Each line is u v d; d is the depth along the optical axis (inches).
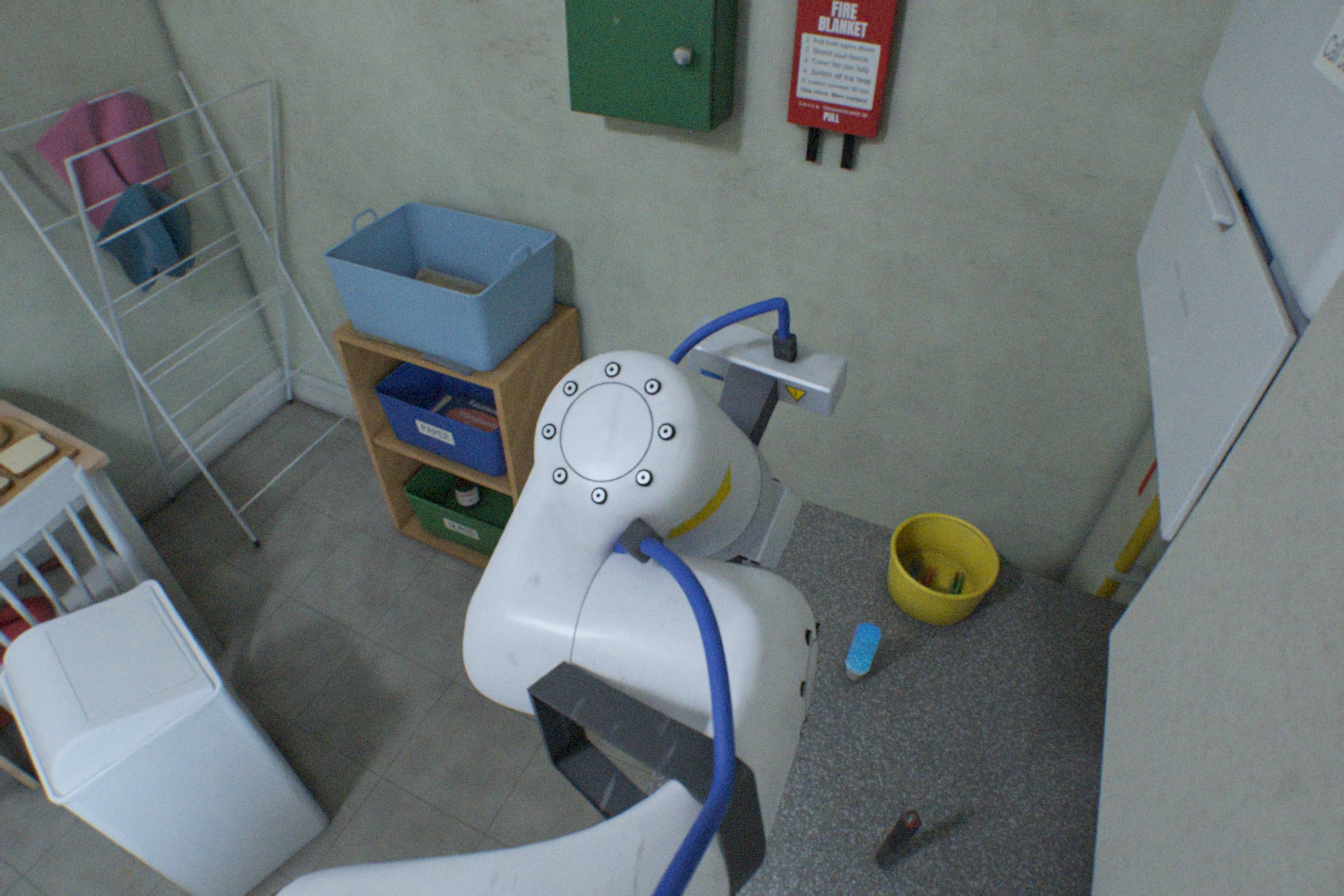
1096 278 52.74
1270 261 15.49
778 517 16.30
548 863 7.26
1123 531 56.05
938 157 52.59
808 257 62.26
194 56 76.59
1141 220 48.80
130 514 62.94
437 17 61.96
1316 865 6.26
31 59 65.02
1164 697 10.93
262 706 73.28
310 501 94.96
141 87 75.46
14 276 69.41
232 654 77.61
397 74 67.44
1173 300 19.91
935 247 56.96
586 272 73.15
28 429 59.66
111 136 71.61
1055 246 52.73
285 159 80.75
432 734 72.21
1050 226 52.01
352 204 80.74
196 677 48.51
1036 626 40.22
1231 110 18.31
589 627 10.59
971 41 46.73
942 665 38.45
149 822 48.03
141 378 75.55
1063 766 34.08
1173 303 19.84
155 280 79.62
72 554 64.40
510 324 67.37
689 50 49.57
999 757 34.55
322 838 63.81
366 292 66.99
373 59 67.43
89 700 44.34
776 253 63.30
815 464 75.99
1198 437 15.28
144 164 75.21
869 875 30.56
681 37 50.03
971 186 52.84
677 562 9.74
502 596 11.15
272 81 74.25
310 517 92.92
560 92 62.02
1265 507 9.49
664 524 11.45
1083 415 59.93
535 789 68.53
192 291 89.92
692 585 9.28
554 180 67.96
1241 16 19.29
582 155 65.10
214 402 98.20
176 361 90.67
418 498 85.53
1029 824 32.03
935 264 57.82
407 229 75.78
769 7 50.87
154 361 87.64
